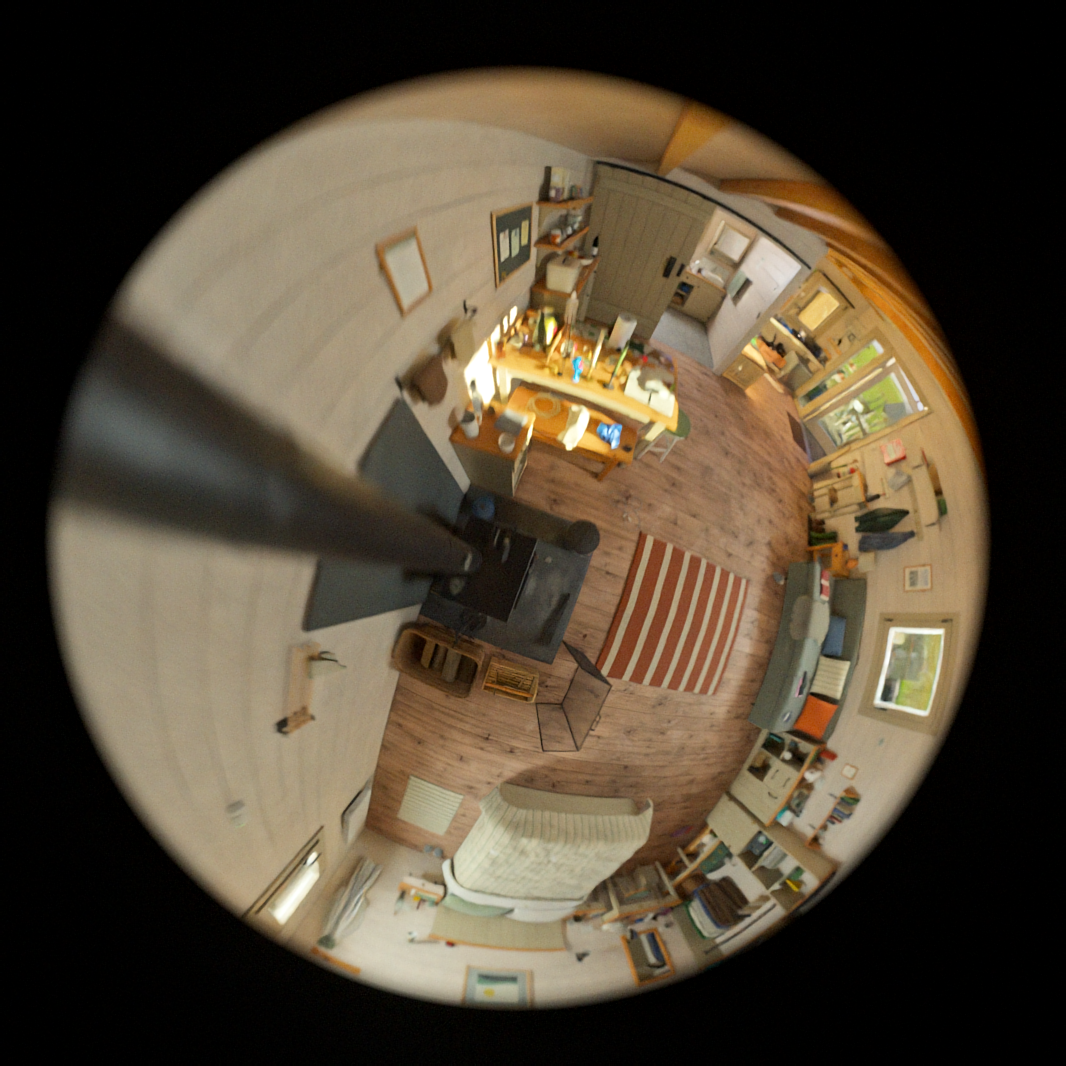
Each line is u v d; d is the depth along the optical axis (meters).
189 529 0.062
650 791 1.367
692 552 1.763
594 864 0.760
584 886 0.688
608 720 1.541
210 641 0.238
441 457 1.212
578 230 0.924
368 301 0.365
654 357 1.223
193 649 0.188
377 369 0.539
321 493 0.170
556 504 1.823
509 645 1.648
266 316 0.176
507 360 1.191
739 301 1.408
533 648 1.644
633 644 1.642
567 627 1.675
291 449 0.130
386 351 0.530
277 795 0.322
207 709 0.187
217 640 0.258
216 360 0.135
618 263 1.384
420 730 1.519
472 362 1.050
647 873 0.914
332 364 0.391
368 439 0.649
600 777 1.432
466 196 0.291
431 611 1.684
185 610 0.180
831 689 0.831
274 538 0.135
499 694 1.471
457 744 1.504
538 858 0.796
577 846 0.840
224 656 0.273
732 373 2.015
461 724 1.540
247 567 0.346
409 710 1.550
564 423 1.446
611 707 1.561
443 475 1.264
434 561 0.532
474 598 1.100
